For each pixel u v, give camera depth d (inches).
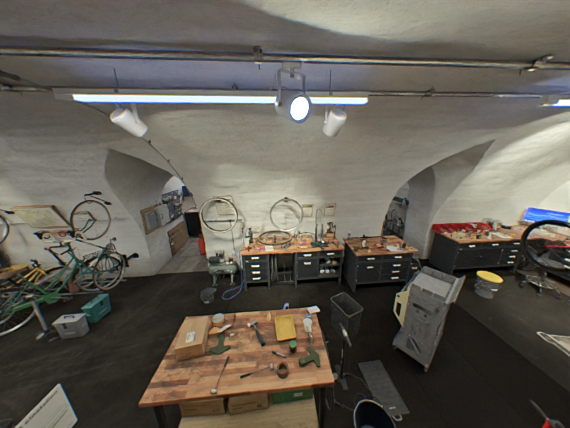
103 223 145.45
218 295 139.91
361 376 87.34
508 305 126.81
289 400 72.11
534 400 77.89
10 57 38.93
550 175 148.87
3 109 65.68
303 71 48.26
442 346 100.49
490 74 51.99
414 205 192.08
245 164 115.33
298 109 37.79
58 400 52.47
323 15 23.38
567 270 89.16
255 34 29.61
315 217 159.65
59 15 23.74
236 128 84.56
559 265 128.49
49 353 99.66
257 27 27.64
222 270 148.85
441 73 49.95
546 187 159.84
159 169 149.40
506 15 24.28
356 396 80.11
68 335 107.14
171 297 138.55
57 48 33.44
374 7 21.79
